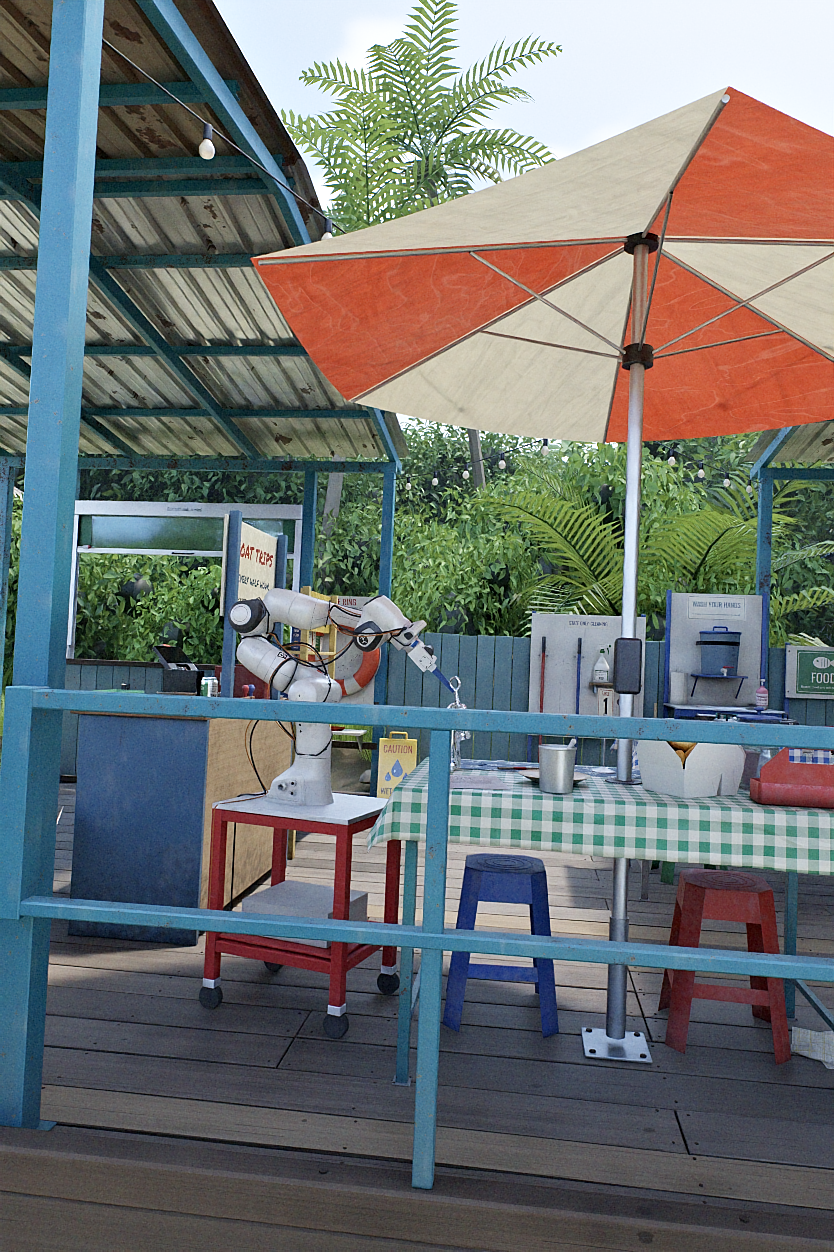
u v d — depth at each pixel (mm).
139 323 4530
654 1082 2223
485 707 6254
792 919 2666
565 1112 2053
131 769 3149
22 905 1762
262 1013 2545
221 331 4837
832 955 3281
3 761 1776
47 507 1863
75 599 6655
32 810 1795
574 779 2393
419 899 3813
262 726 3782
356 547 17398
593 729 1644
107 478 23768
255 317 4707
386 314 2505
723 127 1550
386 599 2639
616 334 2931
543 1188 1668
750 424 3210
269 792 2813
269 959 2479
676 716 5561
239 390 5645
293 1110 2019
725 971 1597
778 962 1589
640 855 2075
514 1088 2160
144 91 2848
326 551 17432
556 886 4124
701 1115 2063
